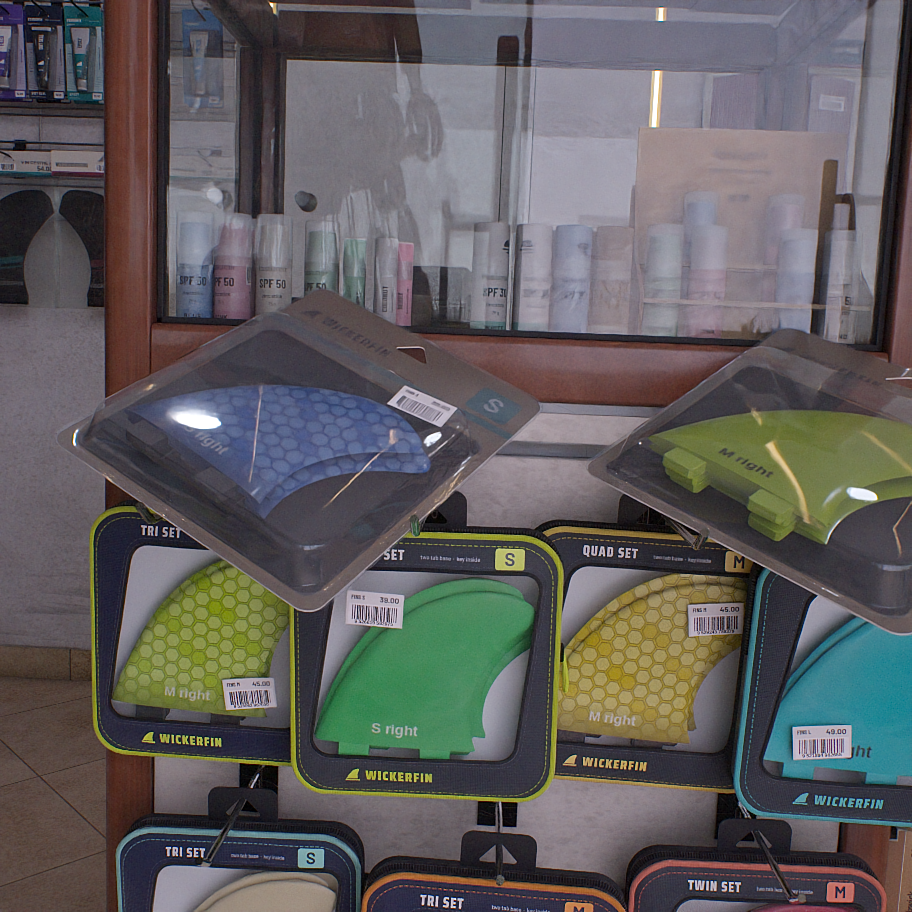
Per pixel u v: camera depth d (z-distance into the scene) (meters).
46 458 2.286
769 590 0.605
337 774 0.640
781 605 0.605
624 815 0.735
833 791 0.624
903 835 0.751
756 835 0.670
